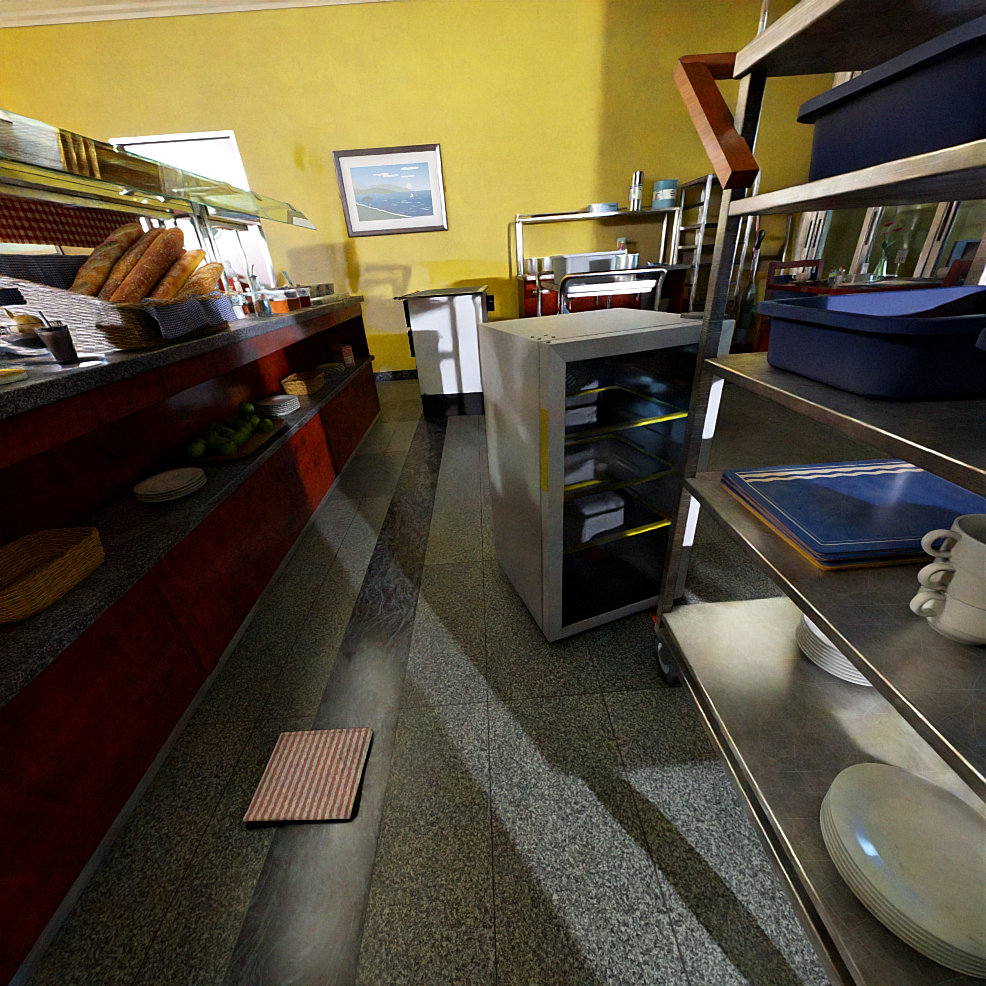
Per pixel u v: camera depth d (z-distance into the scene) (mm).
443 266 3978
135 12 3115
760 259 4061
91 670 860
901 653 466
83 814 822
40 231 1558
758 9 3252
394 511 2021
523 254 3959
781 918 718
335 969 699
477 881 787
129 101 3349
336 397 2416
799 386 566
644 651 1218
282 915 763
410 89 3384
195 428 1657
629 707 1070
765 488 747
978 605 437
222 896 792
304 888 794
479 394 3168
